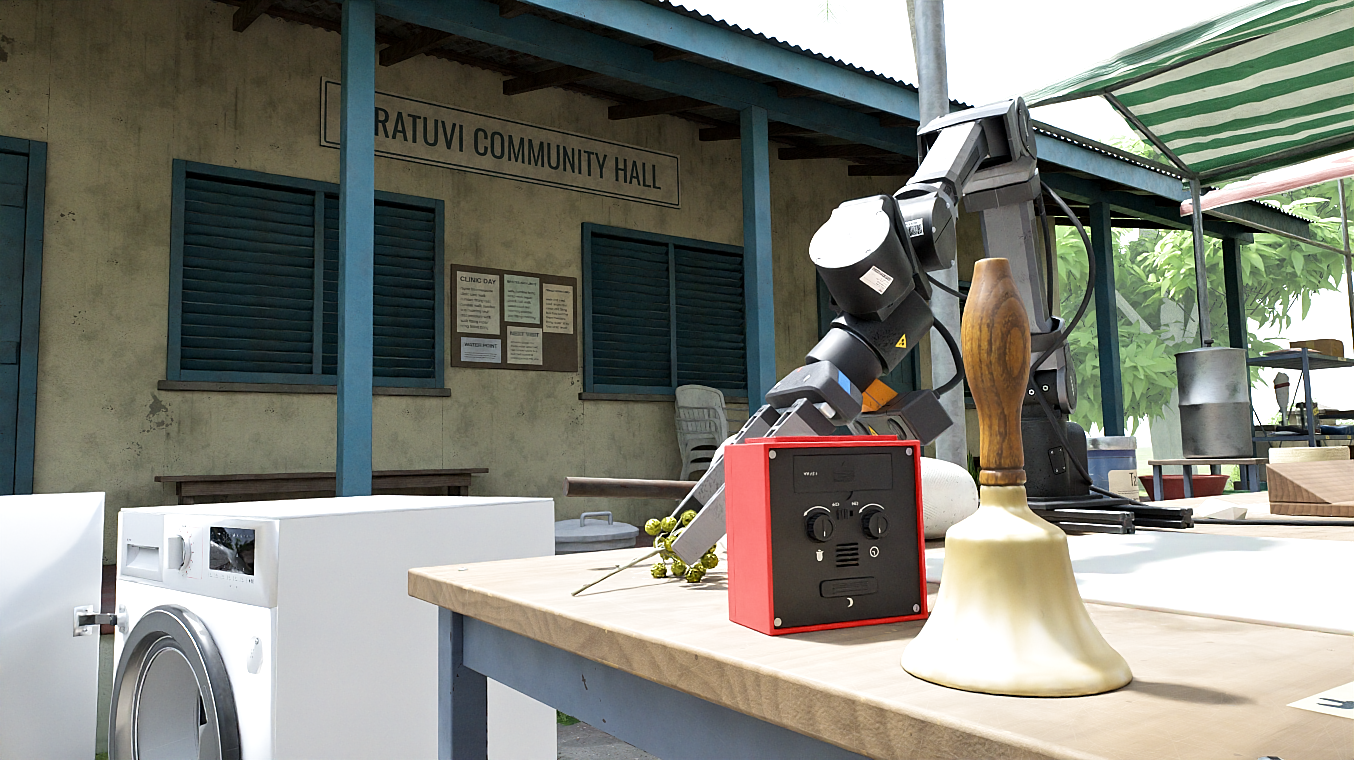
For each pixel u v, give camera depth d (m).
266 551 1.238
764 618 0.414
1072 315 24.796
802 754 0.364
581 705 0.518
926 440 0.579
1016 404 0.338
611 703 0.490
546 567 0.699
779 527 0.418
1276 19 3.244
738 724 0.399
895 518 0.442
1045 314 0.944
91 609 1.568
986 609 0.318
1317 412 6.339
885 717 0.298
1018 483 0.336
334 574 1.302
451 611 0.671
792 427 0.570
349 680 1.307
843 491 0.434
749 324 4.679
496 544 1.533
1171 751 0.241
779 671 0.344
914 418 0.579
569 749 2.713
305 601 1.265
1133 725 0.265
